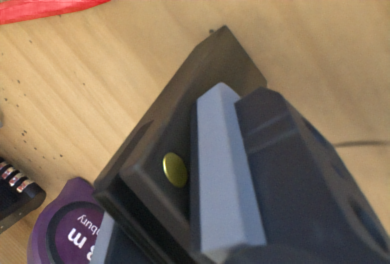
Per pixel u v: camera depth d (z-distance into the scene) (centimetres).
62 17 11.7
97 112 14.2
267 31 8.0
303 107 8.7
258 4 7.8
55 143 18.2
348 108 8.1
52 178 21.6
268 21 7.9
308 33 7.5
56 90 14.9
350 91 7.8
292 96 8.7
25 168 23.2
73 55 12.7
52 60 13.6
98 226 16.8
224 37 7.8
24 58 14.7
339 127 8.5
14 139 21.1
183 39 9.5
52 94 15.3
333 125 8.6
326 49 7.5
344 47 7.3
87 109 14.4
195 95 5.4
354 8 6.8
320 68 7.9
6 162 22.7
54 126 17.1
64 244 15.4
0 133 21.8
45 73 14.5
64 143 17.6
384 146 8.2
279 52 8.2
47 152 19.5
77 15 11.3
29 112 17.6
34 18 11.9
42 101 16.2
